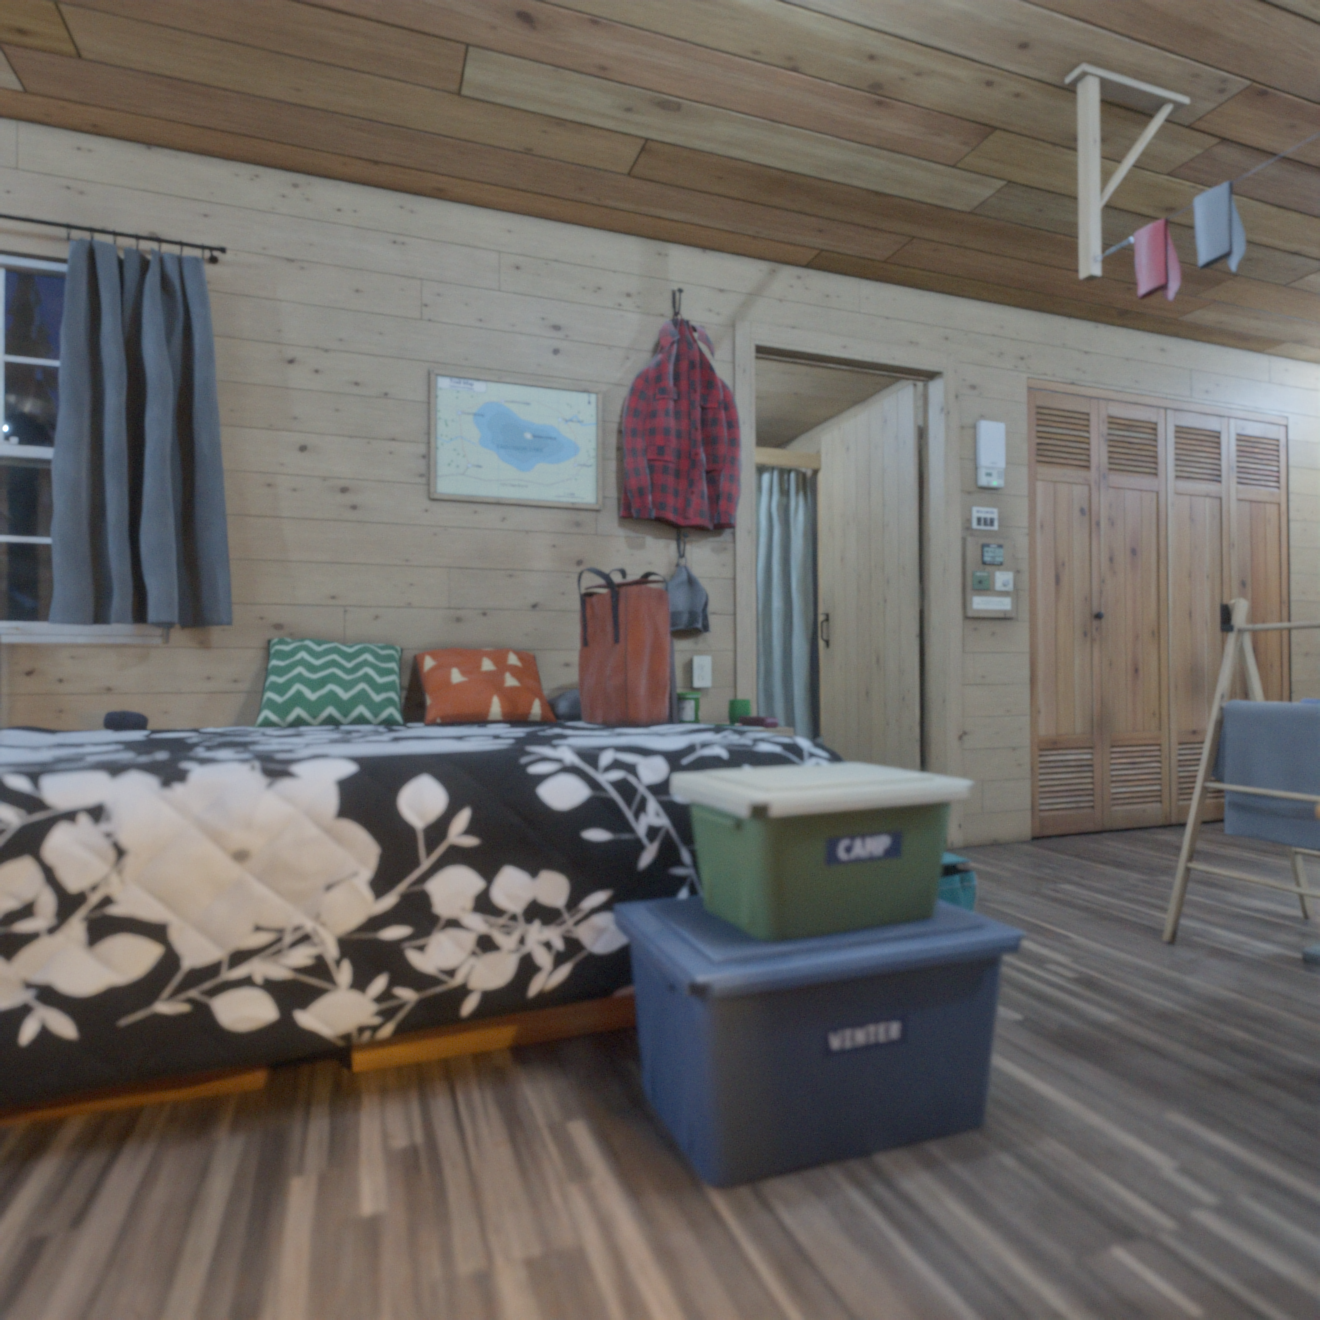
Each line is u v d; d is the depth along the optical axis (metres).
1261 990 1.939
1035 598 3.692
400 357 2.763
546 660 2.920
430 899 1.443
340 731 2.298
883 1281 1.018
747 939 1.295
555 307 2.948
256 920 1.346
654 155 2.579
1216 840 3.653
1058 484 3.753
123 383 2.391
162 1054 1.296
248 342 2.606
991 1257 1.059
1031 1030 1.728
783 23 2.057
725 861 1.360
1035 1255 1.062
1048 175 2.692
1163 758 3.948
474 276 2.851
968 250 3.168
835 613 4.321
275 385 2.631
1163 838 3.701
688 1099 1.248
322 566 2.672
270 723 2.339
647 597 2.424
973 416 3.577
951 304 3.545
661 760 1.634
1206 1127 1.358
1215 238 1.876
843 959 1.229
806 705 4.910
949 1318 0.959
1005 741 3.614
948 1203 1.167
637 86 2.283
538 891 1.504
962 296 3.574
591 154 2.576
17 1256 1.068
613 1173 1.240
